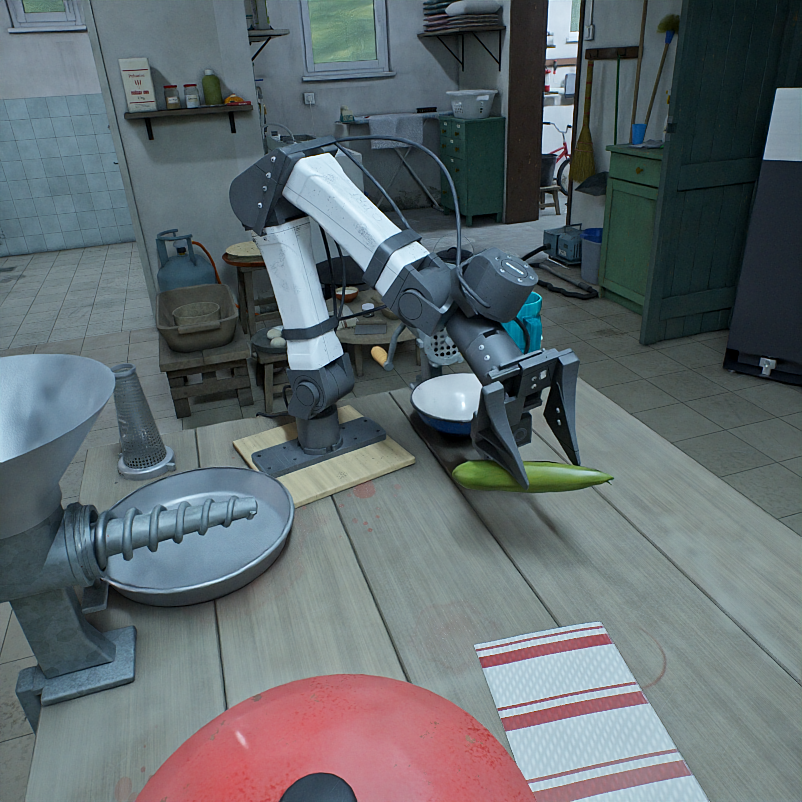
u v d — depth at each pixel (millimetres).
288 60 5696
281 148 759
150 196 3534
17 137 5321
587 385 1178
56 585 585
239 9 3301
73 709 628
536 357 681
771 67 2874
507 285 691
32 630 617
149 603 738
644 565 764
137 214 3541
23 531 545
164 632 708
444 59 6093
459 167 5670
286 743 388
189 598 729
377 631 695
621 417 1071
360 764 373
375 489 925
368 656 667
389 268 757
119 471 987
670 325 3311
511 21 5091
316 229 3956
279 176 773
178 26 3252
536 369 681
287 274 862
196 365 2682
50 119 5339
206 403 2978
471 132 5447
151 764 574
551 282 4286
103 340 3749
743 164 3022
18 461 465
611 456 970
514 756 563
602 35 4121
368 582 763
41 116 5312
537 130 5513
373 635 691
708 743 566
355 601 735
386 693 427
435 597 735
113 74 3252
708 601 710
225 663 668
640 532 819
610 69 4109
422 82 6118
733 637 665
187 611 734
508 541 813
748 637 664
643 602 713
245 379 2859
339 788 332
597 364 3142
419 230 5757
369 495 913
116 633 696
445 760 378
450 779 367
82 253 5614
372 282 777
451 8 5262
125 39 3207
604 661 644
